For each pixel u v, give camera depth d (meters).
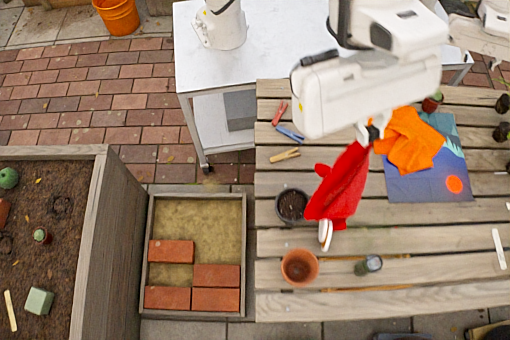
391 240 0.765
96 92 1.888
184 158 1.729
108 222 1.135
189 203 1.599
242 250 1.466
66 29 2.106
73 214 1.077
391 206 0.797
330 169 0.580
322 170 0.661
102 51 2.018
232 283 1.405
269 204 0.799
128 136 1.778
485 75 1.970
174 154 1.738
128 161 1.722
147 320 1.424
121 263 1.244
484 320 1.408
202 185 1.672
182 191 1.660
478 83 1.942
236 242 1.531
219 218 1.572
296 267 0.734
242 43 1.179
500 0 0.608
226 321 1.435
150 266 1.484
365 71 0.364
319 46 1.180
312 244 0.763
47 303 0.938
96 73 1.949
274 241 0.765
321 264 0.745
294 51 1.169
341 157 0.530
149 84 1.910
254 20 1.229
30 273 0.998
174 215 1.576
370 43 0.319
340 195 0.577
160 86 1.904
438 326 1.407
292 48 1.175
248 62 1.148
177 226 1.556
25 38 2.090
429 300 0.710
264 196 0.808
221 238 1.537
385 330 1.410
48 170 1.138
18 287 0.981
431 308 0.703
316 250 0.757
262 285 0.728
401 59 0.375
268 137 0.867
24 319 0.943
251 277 1.504
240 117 1.445
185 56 1.160
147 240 1.479
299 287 0.726
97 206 1.054
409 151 0.837
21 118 1.831
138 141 1.766
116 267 1.195
